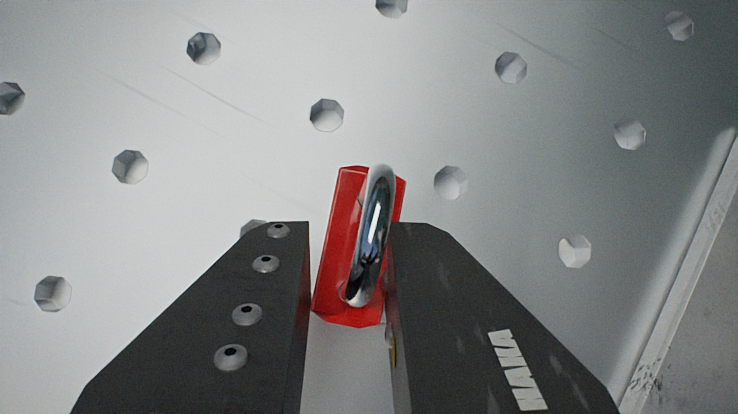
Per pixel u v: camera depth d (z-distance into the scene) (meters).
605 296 0.193
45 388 0.177
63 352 0.179
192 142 0.190
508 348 0.099
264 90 0.194
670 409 0.178
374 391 0.184
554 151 0.199
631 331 0.192
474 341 0.100
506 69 0.214
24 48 0.191
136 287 0.183
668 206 0.199
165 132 0.190
